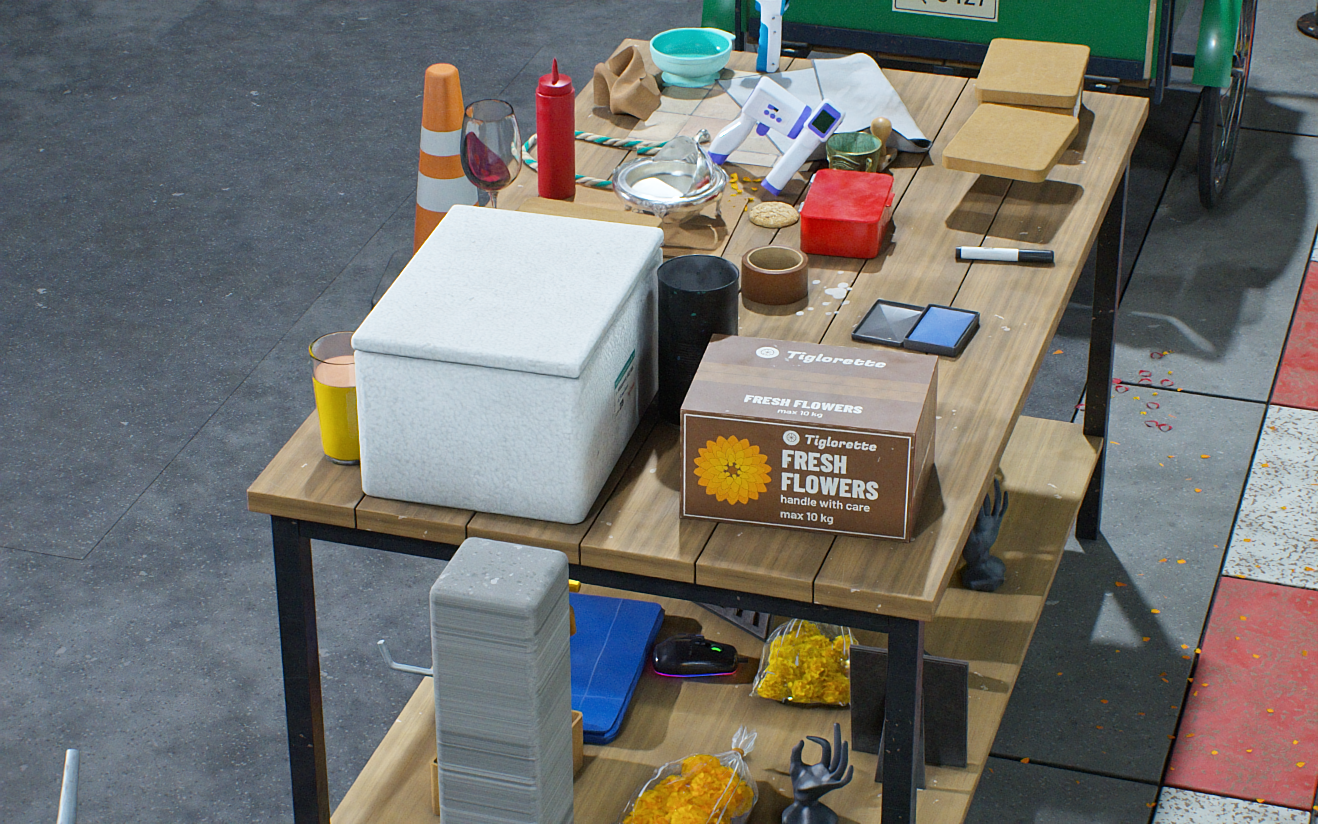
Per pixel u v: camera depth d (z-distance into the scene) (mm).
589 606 4473
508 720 3231
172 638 4812
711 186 4265
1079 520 5045
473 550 3245
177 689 4689
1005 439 3812
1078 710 4629
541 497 3602
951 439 3789
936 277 4177
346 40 6949
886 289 4146
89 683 4704
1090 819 4392
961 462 3739
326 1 7159
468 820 3315
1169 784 4469
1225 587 4928
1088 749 4542
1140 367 5577
